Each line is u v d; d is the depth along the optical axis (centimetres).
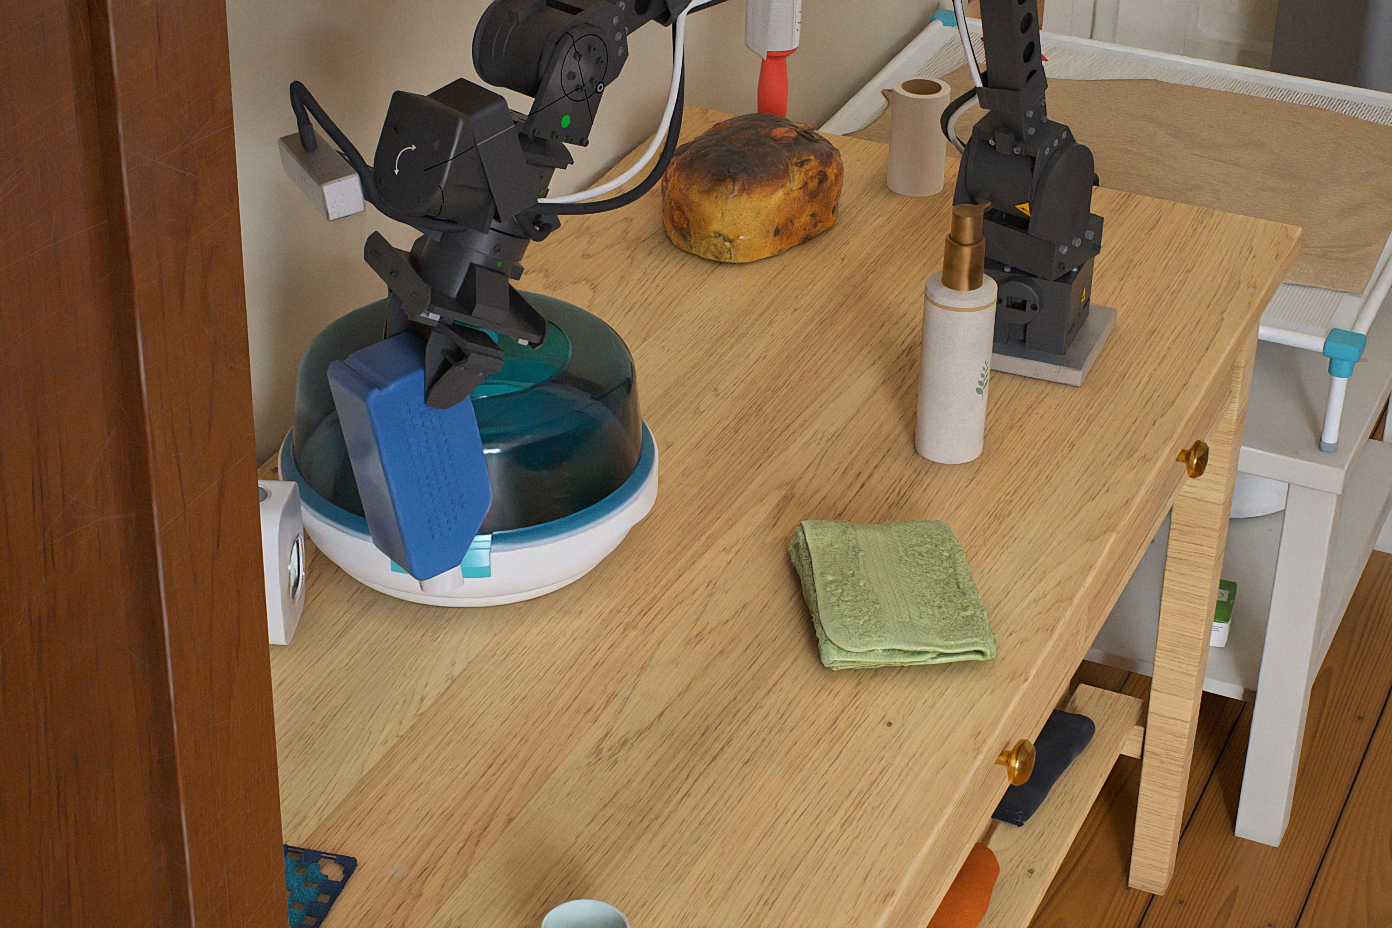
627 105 266.2
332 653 189.9
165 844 94.3
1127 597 309.1
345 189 162.8
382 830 173.0
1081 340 229.7
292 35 205.0
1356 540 320.9
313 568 199.3
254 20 199.5
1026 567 201.7
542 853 171.4
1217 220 254.8
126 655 89.1
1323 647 304.7
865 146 267.6
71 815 88.1
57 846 87.8
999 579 200.2
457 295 171.2
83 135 80.1
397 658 189.6
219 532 91.2
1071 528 206.6
